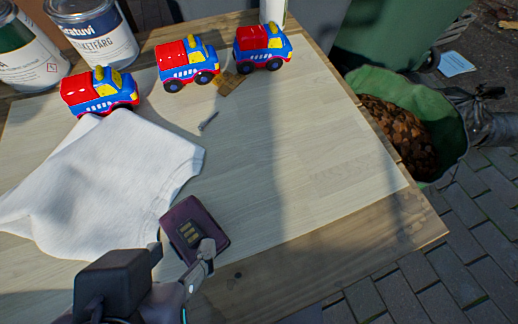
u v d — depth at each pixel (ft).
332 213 0.994
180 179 1.024
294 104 1.297
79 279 0.287
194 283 0.458
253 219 0.972
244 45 1.209
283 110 1.272
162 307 0.313
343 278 0.868
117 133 1.041
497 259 3.124
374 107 3.096
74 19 1.078
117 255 0.339
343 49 4.144
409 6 3.077
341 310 2.753
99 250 0.828
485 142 3.747
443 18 3.623
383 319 2.714
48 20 1.713
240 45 1.210
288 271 0.878
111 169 1.002
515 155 4.031
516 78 5.139
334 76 1.438
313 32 2.902
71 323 0.300
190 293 0.436
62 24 1.103
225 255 0.893
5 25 1.058
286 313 0.802
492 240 3.250
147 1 6.287
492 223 3.382
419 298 2.847
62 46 1.900
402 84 2.991
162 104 1.269
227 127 1.204
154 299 0.328
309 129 1.215
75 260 0.854
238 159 1.114
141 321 0.297
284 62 1.471
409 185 1.078
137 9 6.061
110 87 1.045
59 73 1.322
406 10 3.130
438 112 2.856
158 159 1.067
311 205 1.011
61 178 0.832
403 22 3.343
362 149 1.164
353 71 2.678
